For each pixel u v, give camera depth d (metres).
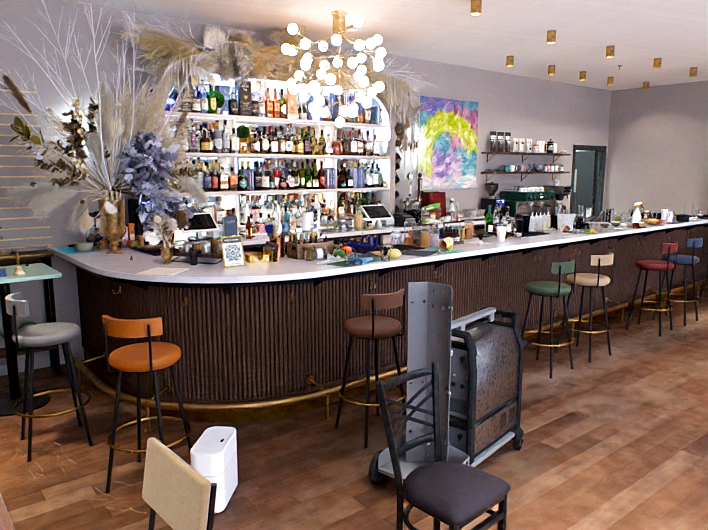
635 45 6.743
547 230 6.325
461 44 6.685
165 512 1.888
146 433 3.904
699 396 4.537
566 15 5.430
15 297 3.621
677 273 8.023
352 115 5.557
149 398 3.911
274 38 5.893
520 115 9.031
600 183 10.799
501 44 6.686
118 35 5.243
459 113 8.101
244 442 3.775
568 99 9.788
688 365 5.255
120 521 2.927
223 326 3.949
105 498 3.132
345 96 6.587
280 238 4.427
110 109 4.679
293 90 5.454
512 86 8.820
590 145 10.368
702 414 4.204
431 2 5.007
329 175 6.593
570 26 5.847
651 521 2.925
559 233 6.163
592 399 4.478
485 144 8.598
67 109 5.060
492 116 8.617
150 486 1.978
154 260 4.337
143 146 4.629
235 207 5.974
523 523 2.909
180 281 3.680
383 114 7.017
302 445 3.733
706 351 5.660
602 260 5.240
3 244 4.886
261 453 3.628
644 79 9.283
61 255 4.719
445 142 7.999
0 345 4.966
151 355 3.021
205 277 3.663
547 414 4.204
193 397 4.045
